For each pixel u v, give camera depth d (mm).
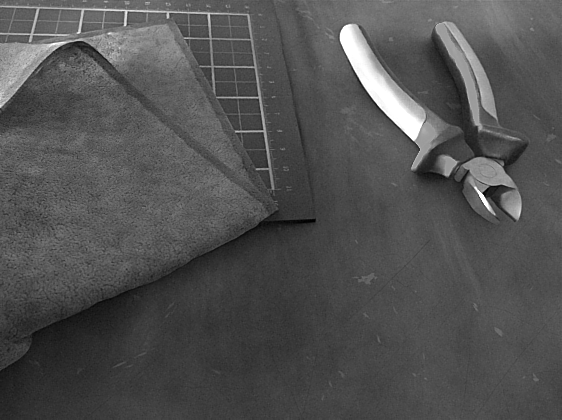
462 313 212
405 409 186
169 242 203
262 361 189
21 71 231
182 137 239
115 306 194
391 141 266
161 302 198
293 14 321
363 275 217
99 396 175
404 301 212
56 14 287
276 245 220
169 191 220
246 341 193
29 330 172
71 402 173
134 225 206
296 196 233
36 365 178
